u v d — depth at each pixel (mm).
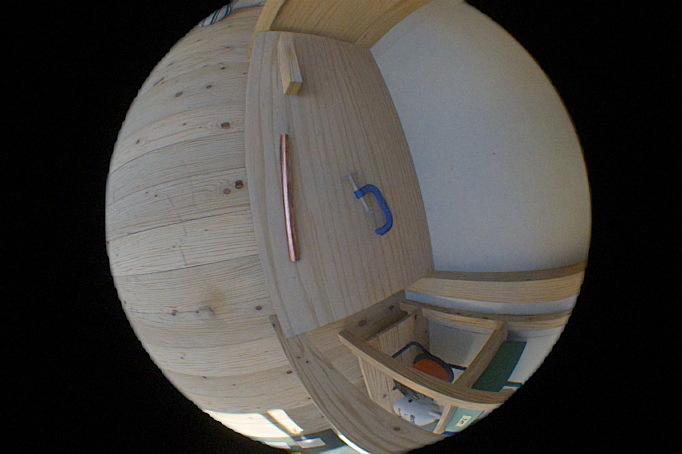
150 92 293
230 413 297
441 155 577
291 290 416
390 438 79
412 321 653
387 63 654
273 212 422
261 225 404
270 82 446
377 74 683
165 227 401
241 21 533
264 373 474
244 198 556
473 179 495
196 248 456
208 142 502
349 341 569
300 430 426
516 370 268
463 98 444
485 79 349
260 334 509
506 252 421
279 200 432
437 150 586
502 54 239
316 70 531
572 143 146
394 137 653
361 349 508
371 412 142
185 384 241
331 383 219
